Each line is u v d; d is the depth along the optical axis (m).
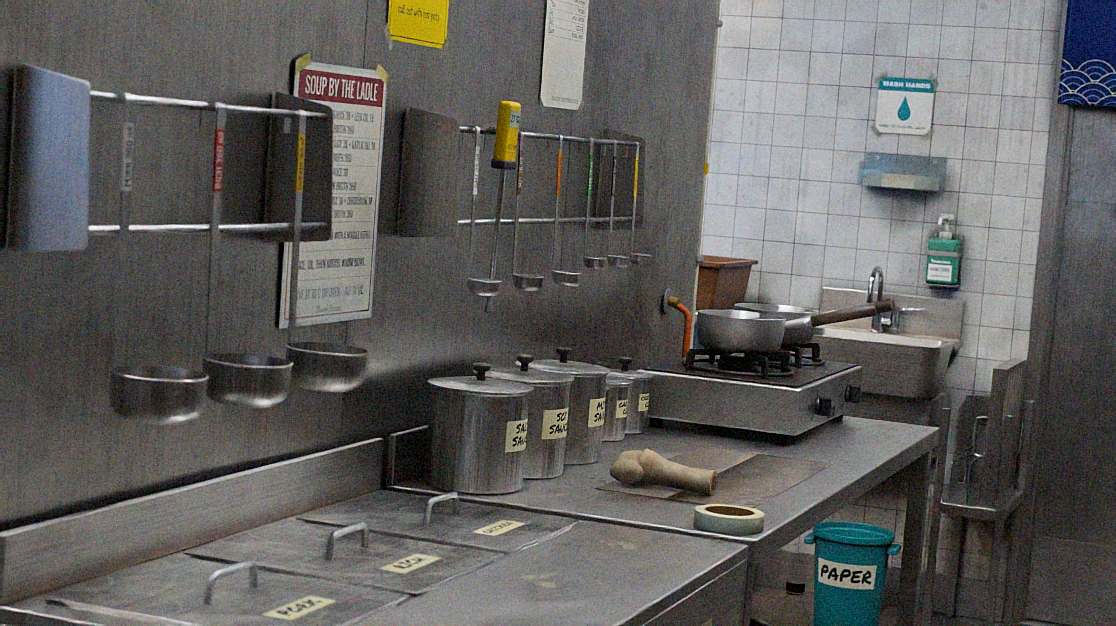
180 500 2.403
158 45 2.313
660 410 3.796
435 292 3.132
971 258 5.824
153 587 2.190
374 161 2.867
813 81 5.970
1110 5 5.563
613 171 3.589
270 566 2.338
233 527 2.533
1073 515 5.817
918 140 5.862
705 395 3.760
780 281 6.045
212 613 2.094
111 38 2.222
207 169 2.445
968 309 5.835
